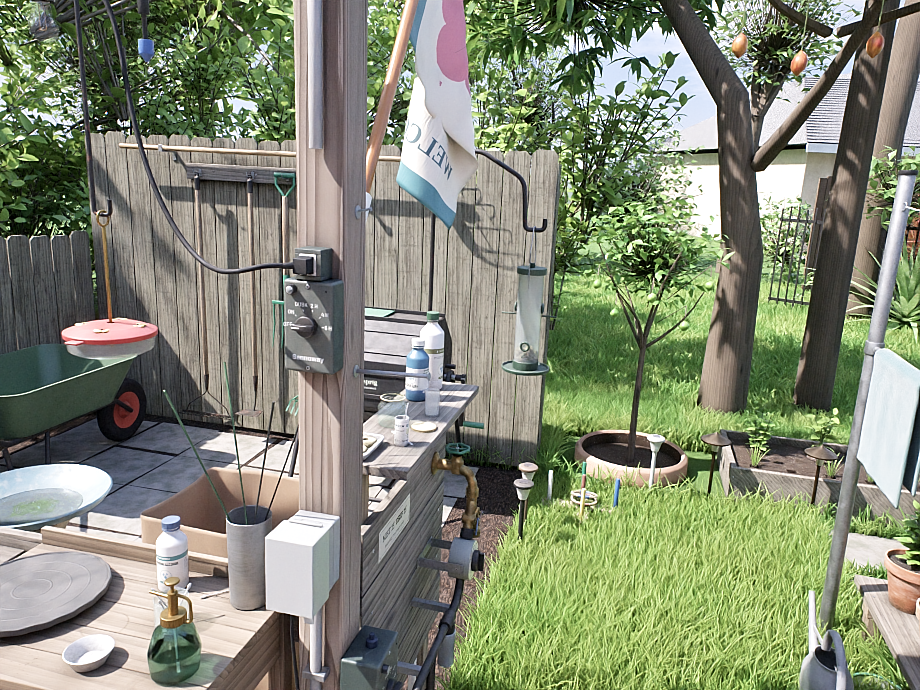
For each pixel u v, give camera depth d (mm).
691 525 3527
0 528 1545
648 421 4755
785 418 4876
